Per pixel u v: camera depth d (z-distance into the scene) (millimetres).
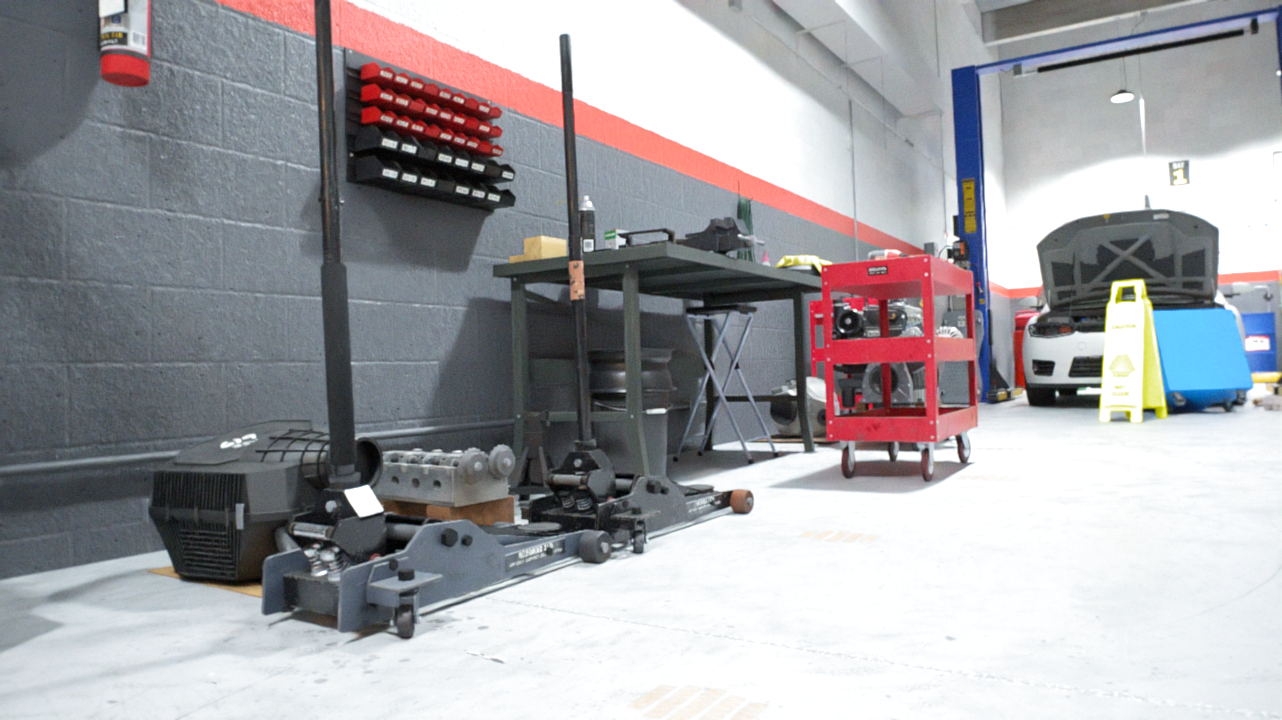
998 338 12881
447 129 2944
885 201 7851
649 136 4266
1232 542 1833
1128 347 5471
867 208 7360
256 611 1541
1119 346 5521
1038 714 981
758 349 5296
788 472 3421
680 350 4456
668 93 4448
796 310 4199
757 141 5404
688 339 4534
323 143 1452
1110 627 1290
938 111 8063
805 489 2923
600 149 3890
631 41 4153
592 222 3062
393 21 2854
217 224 2293
